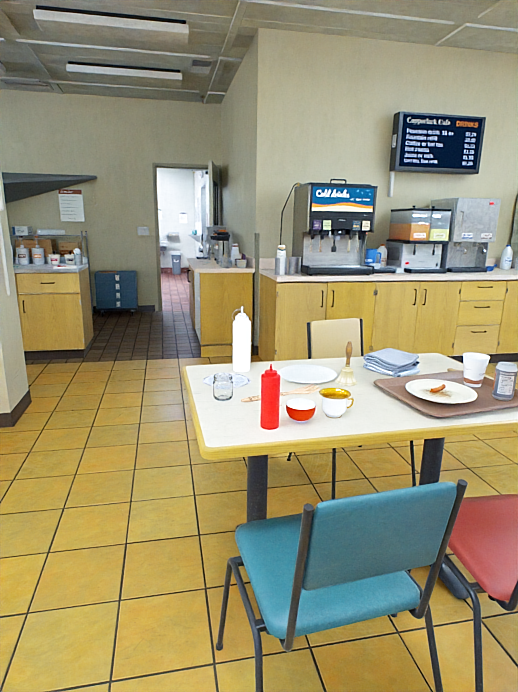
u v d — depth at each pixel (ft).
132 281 21.450
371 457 8.845
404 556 3.154
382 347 13.945
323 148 14.407
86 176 20.902
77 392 12.015
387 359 5.877
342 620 3.461
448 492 2.989
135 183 21.649
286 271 13.182
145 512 7.054
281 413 4.657
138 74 16.581
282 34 13.337
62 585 5.609
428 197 15.508
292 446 4.052
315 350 8.093
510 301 14.412
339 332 8.247
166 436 9.596
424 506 2.981
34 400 11.433
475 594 3.847
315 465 8.517
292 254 14.362
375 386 5.490
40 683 4.411
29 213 21.097
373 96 14.294
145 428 9.956
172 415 10.656
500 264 16.185
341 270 13.100
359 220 13.056
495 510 4.771
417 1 11.512
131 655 4.712
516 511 4.760
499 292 14.249
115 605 5.327
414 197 15.411
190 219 41.340
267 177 14.302
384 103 14.416
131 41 14.299
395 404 4.939
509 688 4.430
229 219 20.256
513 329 14.707
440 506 3.026
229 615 5.213
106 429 9.882
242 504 7.292
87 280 15.744
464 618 5.219
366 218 13.081
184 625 5.075
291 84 13.737
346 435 4.191
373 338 13.806
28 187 20.075
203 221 34.741
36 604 5.324
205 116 21.491
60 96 20.138
